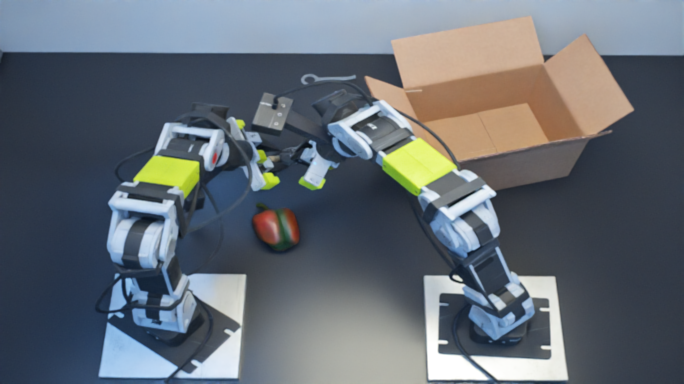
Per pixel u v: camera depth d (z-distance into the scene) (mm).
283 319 1492
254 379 1436
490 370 1426
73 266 1545
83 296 1515
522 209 1605
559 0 1622
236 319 1473
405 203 1612
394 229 1584
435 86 1575
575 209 1605
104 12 1670
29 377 1438
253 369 1445
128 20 1694
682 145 1680
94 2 1639
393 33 1730
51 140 1687
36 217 1597
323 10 1658
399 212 1602
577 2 1628
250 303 1507
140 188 1175
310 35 1739
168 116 1717
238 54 1800
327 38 1748
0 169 1652
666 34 1726
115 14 1676
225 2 1636
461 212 1170
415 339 1472
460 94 1626
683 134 1693
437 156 1217
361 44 1768
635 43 1757
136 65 1785
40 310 1501
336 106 1269
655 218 1595
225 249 1562
